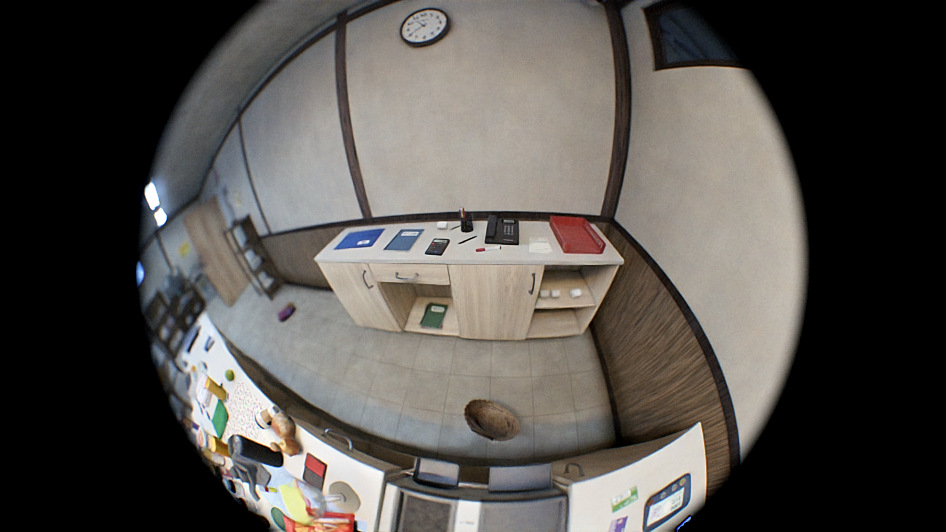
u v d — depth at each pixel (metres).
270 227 1.485
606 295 1.240
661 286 0.668
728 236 0.253
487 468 0.641
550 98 0.780
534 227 1.191
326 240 1.527
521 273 0.977
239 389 0.256
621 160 0.909
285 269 1.916
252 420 0.192
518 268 0.959
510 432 0.829
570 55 0.577
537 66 0.668
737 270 0.209
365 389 1.108
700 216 0.396
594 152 0.927
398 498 0.194
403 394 1.111
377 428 0.874
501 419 0.956
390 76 0.737
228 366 0.304
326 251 1.127
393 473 0.295
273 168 1.051
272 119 0.752
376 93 0.801
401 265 1.017
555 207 1.189
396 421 0.938
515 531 0.119
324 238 1.514
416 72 0.733
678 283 0.546
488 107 0.862
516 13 0.440
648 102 0.503
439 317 1.546
